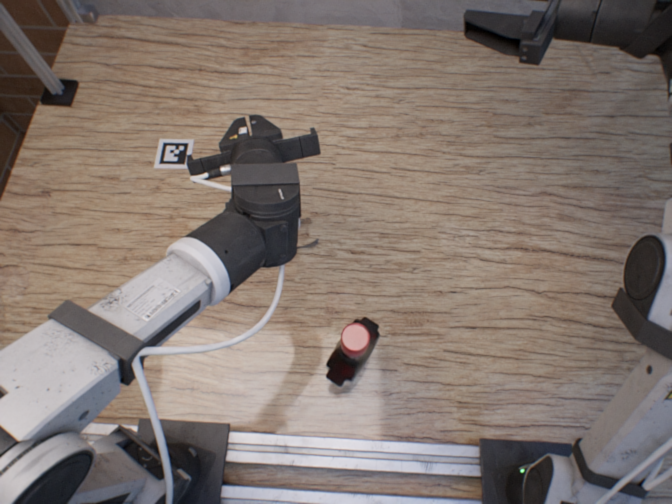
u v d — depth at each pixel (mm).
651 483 420
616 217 827
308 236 809
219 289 346
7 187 843
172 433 640
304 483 659
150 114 909
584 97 933
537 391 710
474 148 883
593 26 467
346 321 750
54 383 256
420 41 988
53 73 883
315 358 727
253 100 924
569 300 767
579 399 705
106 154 872
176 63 960
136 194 839
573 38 483
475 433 686
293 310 757
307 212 827
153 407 300
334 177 855
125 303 306
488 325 749
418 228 816
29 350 266
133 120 903
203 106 917
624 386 407
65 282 773
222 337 739
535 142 889
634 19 438
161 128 896
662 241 362
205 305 352
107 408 696
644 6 432
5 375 252
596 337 743
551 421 693
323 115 910
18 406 244
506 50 494
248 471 664
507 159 874
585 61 970
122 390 706
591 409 700
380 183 851
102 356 276
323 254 796
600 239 810
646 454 408
